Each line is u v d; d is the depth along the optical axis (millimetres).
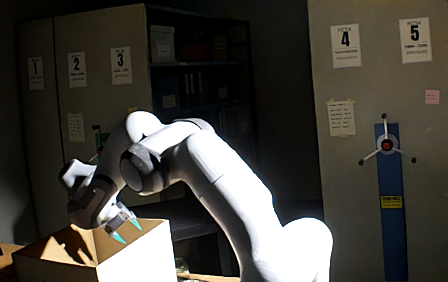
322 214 4532
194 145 834
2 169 2972
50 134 3172
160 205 2801
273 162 4826
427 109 2619
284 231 792
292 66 4780
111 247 1402
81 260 1330
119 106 3034
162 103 3151
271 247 745
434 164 2611
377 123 2665
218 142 858
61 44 3142
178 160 839
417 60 2625
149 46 3073
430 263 2613
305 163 4756
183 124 951
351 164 2708
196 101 3732
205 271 2850
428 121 2618
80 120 3107
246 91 4884
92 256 1389
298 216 4518
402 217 2626
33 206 3224
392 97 2659
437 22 2606
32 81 3202
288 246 760
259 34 4853
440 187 2603
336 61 2720
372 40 2682
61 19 3142
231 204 796
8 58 3150
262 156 4851
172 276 1349
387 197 2643
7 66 3135
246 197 805
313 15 2752
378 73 2675
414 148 2634
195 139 841
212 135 868
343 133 2717
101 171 982
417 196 2630
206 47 3888
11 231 2947
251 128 4875
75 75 3109
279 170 4813
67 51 3130
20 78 3237
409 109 2640
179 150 838
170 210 2686
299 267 740
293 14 4777
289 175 4791
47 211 3195
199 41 3913
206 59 3888
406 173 2643
